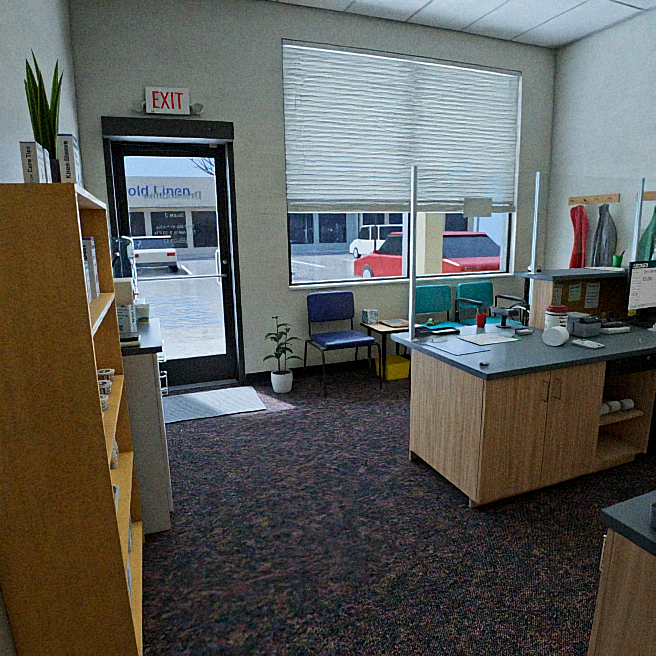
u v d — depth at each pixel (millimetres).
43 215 1030
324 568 1931
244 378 4307
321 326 4496
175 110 3650
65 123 2874
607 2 3765
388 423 3395
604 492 2425
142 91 3584
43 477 1131
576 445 2418
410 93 4416
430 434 2603
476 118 4721
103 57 3444
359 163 4357
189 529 2202
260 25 3796
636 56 4047
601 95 4425
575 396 2344
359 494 2483
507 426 2213
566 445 2389
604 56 4342
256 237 4118
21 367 1070
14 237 1017
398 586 1820
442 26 4304
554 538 2075
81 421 1140
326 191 4300
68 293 1078
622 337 2708
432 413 2565
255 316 4248
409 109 4422
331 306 4340
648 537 948
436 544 2065
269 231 4149
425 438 2658
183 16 3582
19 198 1006
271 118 3971
